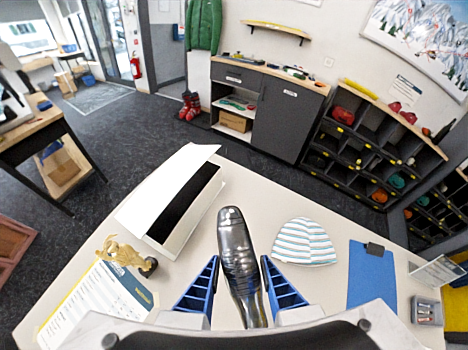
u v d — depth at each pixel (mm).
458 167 779
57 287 155
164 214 362
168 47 1952
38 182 711
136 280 251
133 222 220
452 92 735
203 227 379
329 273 381
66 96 1523
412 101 997
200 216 389
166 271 288
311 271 375
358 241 463
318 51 1079
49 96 1549
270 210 461
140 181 1149
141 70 1820
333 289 354
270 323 278
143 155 1323
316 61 1154
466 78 599
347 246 446
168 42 1880
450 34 482
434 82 785
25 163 716
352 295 348
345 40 920
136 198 269
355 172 1496
